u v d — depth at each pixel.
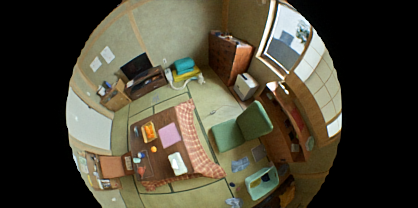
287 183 0.618
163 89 1.794
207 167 0.888
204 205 0.743
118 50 0.732
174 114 1.025
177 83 1.849
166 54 1.455
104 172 0.420
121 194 0.583
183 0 0.483
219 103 1.537
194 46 1.542
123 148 1.147
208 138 1.258
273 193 0.631
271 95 1.044
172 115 1.020
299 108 0.630
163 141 0.866
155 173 0.687
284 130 0.776
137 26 0.596
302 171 0.479
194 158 0.899
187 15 0.823
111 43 0.488
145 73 1.432
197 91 1.693
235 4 0.539
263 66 1.013
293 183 0.556
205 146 1.203
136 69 1.231
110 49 0.569
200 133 1.300
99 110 0.988
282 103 0.696
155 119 1.004
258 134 0.867
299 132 0.515
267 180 0.771
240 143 1.104
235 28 1.024
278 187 0.679
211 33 1.283
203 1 0.579
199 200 0.793
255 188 0.796
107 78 0.977
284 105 0.683
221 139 1.148
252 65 1.236
